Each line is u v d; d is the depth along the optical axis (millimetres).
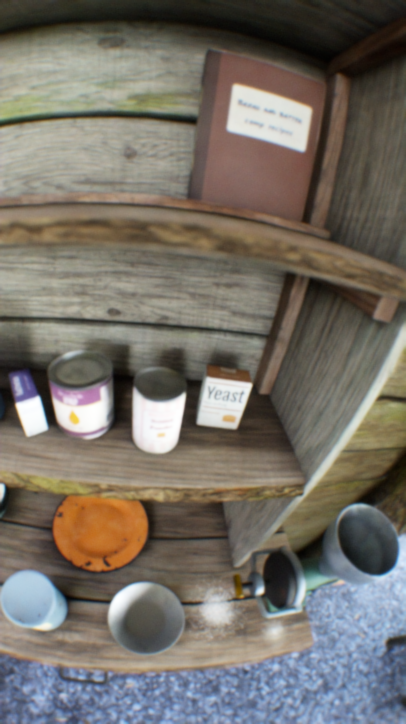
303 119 221
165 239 144
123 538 548
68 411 308
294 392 376
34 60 179
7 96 203
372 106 166
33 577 363
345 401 262
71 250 340
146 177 292
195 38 182
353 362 253
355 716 500
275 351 414
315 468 302
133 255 351
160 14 150
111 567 476
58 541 501
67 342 423
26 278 356
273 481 317
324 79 204
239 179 268
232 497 308
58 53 179
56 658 316
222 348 445
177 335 427
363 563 309
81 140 256
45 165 269
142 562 518
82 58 189
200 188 274
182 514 630
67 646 341
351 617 958
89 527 556
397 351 200
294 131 231
